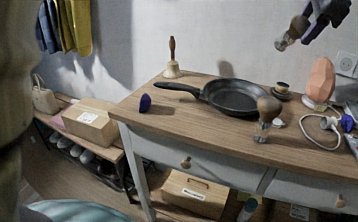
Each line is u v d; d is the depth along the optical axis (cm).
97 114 87.4
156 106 53.2
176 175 86.0
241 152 37.6
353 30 42.8
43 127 154.7
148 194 78.1
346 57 47.4
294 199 39.9
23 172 113.2
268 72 64.4
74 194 104.6
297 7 48.9
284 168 34.7
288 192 39.6
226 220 74.1
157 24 74.0
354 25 41.9
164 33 74.9
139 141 54.3
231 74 71.5
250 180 43.0
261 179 41.3
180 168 52.3
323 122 43.8
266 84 67.0
